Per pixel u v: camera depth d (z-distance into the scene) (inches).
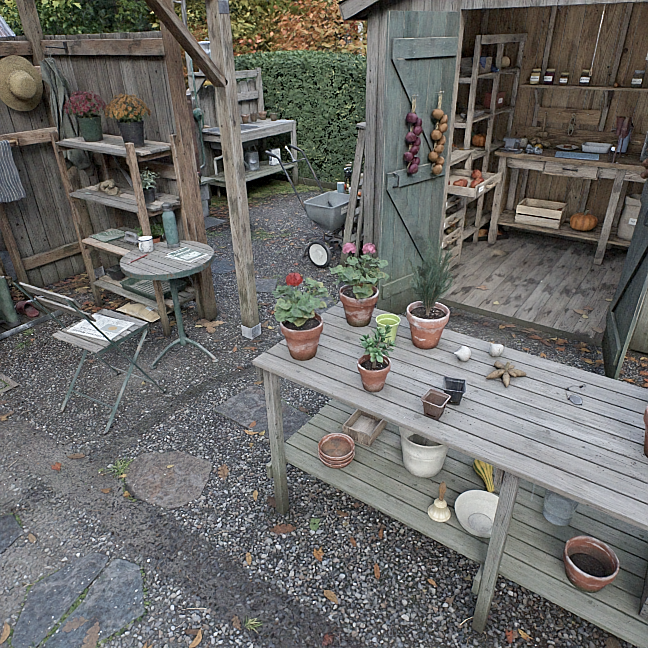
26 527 87.61
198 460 100.34
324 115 263.92
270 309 155.30
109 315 114.27
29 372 128.13
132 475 97.17
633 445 57.39
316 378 69.63
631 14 163.51
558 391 66.17
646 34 163.79
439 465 79.02
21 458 101.89
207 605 75.00
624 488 52.06
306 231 215.20
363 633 70.97
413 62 116.56
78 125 143.63
